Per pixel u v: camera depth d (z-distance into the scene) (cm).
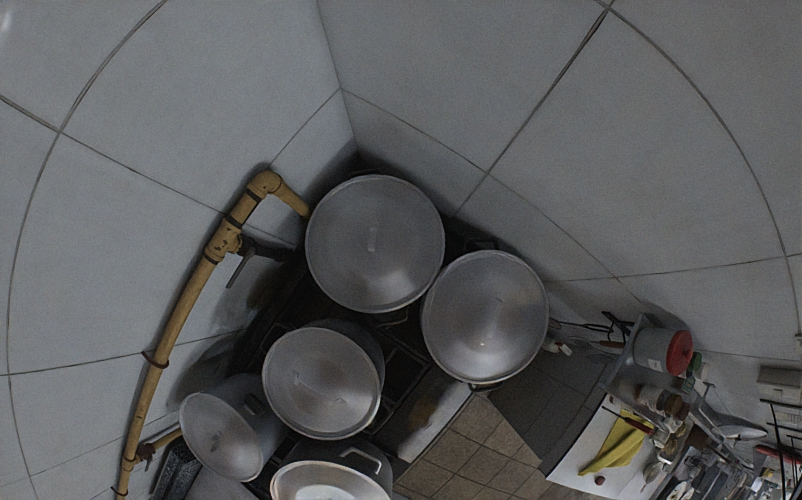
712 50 6.0
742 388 21.4
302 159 51.4
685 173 15.4
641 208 23.7
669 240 23.0
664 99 12.4
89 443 19.1
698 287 22.9
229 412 46.0
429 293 59.0
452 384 70.5
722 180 11.9
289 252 66.7
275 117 36.6
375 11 23.9
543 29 15.6
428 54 26.7
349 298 56.5
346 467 48.1
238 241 41.2
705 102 9.3
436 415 68.9
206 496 58.9
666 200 19.6
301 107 40.4
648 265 29.8
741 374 20.5
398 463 66.1
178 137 23.2
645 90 13.3
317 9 27.2
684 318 29.9
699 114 10.4
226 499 58.6
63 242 13.4
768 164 6.4
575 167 27.5
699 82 8.7
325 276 57.2
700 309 24.8
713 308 21.9
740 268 14.3
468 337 56.9
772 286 9.9
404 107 40.2
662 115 13.6
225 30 19.2
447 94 31.5
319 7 26.8
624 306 45.1
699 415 40.8
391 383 89.0
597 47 13.6
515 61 20.7
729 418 32.1
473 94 28.7
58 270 13.3
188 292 35.9
